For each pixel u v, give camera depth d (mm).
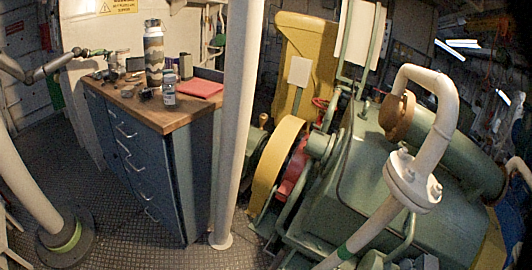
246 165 1227
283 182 984
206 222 976
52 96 1421
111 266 807
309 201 897
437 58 1896
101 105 813
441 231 288
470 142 211
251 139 1224
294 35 1282
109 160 1231
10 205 901
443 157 308
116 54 1019
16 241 686
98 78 840
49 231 727
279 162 944
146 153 640
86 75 944
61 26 723
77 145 1716
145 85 736
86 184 1294
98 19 900
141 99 605
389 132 480
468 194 227
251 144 1214
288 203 843
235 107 497
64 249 744
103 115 854
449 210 284
